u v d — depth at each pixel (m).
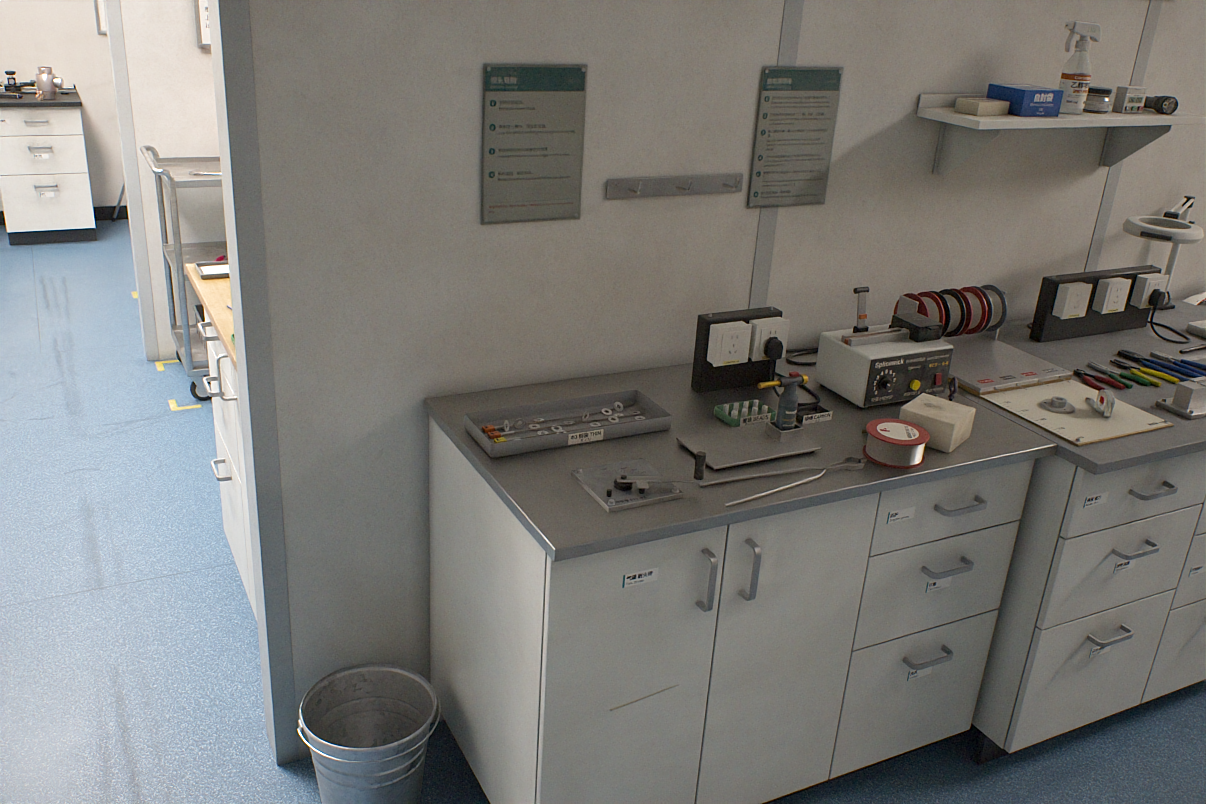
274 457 2.120
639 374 2.420
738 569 1.955
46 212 5.987
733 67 2.265
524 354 2.295
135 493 3.505
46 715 2.509
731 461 2.002
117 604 2.932
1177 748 2.636
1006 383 2.441
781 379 2.059
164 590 3.006
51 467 3.636
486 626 2.084
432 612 2.415
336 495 2.217
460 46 1.984
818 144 2.436
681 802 2.131
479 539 2.053
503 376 2.292
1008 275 2.895
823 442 2.135
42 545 3.184
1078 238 2.969
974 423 2.270
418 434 2.251
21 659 2.692
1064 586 2.288
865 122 2.479
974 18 2.511
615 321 2.370
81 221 6.086
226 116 1.847
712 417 2.218
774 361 2.327
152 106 4.205
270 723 2.404
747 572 1.969
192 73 4.226
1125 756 2.598
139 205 4.317
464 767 2.432
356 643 2.378
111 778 2.337
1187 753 2.621
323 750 2.132
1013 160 2.742
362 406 2.168
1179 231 2.655
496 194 2.123
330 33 1.871
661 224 2.330
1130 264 3.115
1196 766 2.580
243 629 2.861
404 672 2.343
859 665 2.229
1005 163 2.733
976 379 2.454
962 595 2.302
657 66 2.183
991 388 2.420
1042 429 2.262
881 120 2.499
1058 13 2.624
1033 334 2.810
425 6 1.928
